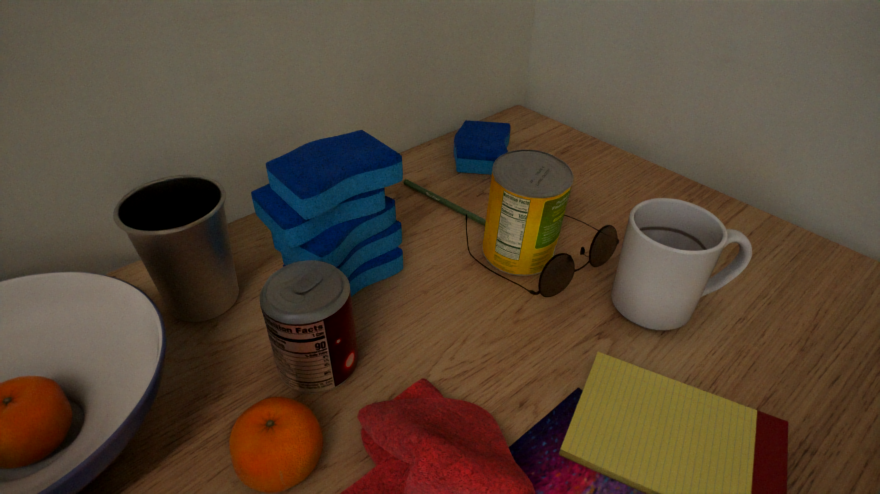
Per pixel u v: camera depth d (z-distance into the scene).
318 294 0.409
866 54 0.548
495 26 0.785
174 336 0.494
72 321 0.452
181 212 0.511
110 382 0.425
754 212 0.655
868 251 0.620
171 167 0.566
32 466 0.388
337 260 0.484
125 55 0.490
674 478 0.384
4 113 0.450
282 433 0.368
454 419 0.407
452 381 0.459
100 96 0.492
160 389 0.450
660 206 0.506
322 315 0.397
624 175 0.717
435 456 0.334
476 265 0.575
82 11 0.453
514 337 0.498
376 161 0.475
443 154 0.755
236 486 0.387
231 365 0.470
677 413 0.427
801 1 0.571
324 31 0.609
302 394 0.447
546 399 0.446
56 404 0.388
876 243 0.611
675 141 0.742
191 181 0.496
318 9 0.592
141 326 0.434
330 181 0.450
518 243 0.533
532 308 0.527
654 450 0.401
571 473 0.396
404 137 0.769
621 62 0.754
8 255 0.502
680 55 0.689
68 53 0.460
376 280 0.550
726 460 0.396
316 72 0.627
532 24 0.836
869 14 0.534
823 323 0.515
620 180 0.708
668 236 0.524
